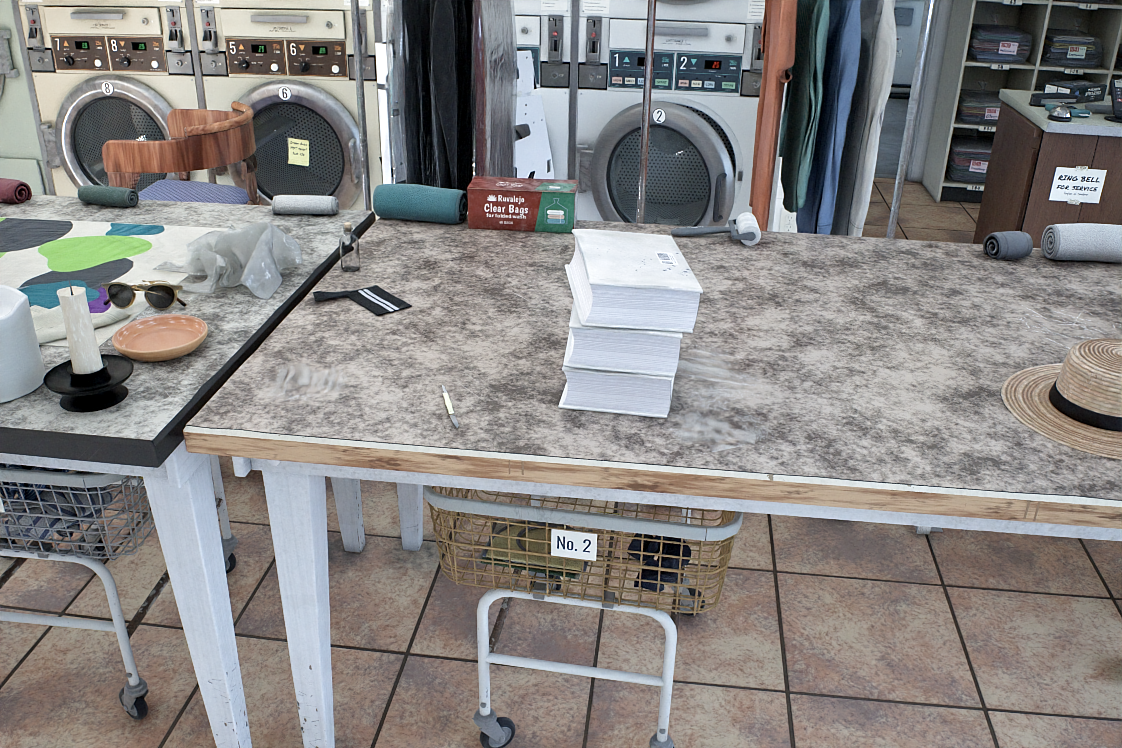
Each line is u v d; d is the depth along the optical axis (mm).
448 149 2442
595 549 1712
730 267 2125
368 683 2237
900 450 1452
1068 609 2499
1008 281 2087
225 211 2405
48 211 2392
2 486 1783
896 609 2496
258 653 2314
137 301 1890
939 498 1370
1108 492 1358
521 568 1877
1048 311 1943
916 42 8357
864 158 2364
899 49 8400
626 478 1418
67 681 2212
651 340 1480
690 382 1637
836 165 2347
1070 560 2684
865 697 2223
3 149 4465
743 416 1537
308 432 1469
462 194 2325
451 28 2326
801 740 2107
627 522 1665
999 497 1358
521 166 3612
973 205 5698
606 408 1540
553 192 2266
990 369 1702
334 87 4151
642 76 3974
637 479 1417
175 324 1768
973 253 2242
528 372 1659
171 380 1601
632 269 1491
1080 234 2170
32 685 2197
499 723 2037
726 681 2263
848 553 2705
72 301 1452
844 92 2264
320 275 2075
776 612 2481
